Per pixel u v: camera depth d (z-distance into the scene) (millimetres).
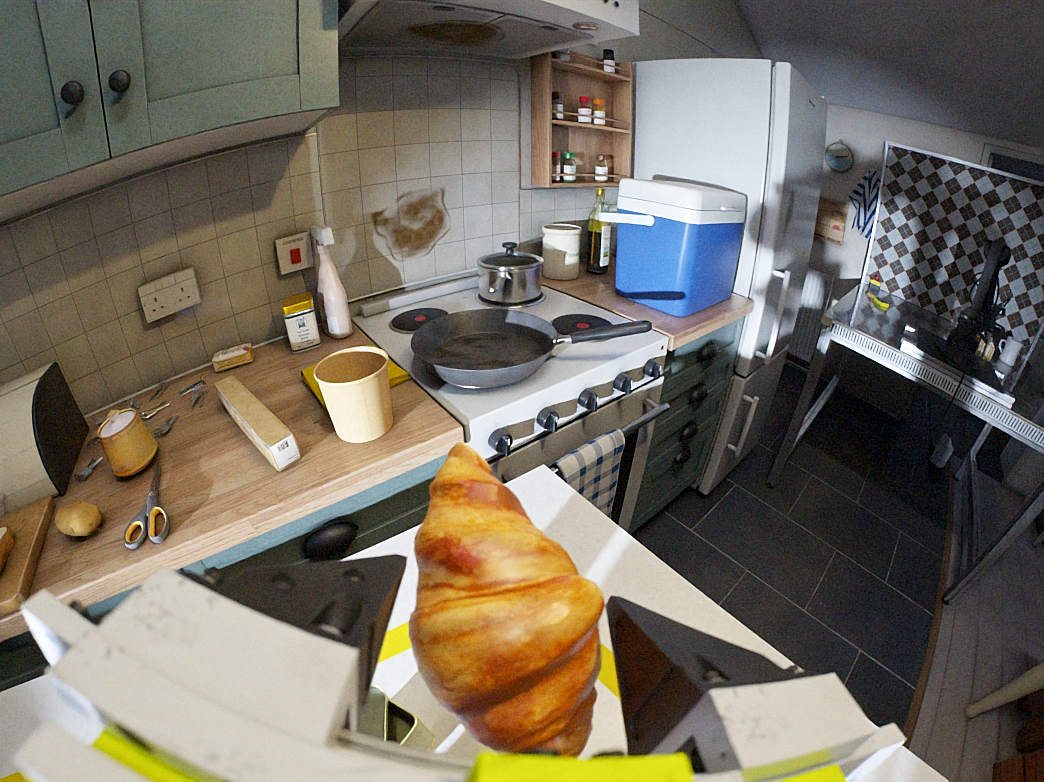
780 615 1164
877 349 1100
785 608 1184
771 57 1630
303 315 849
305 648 53
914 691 753
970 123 1046
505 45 796
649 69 1125
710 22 1308
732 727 53
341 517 608
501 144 1091
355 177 895
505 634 102
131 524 408
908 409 2073
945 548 1206
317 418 664
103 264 575
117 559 366
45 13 186
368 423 597
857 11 952
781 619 1149
